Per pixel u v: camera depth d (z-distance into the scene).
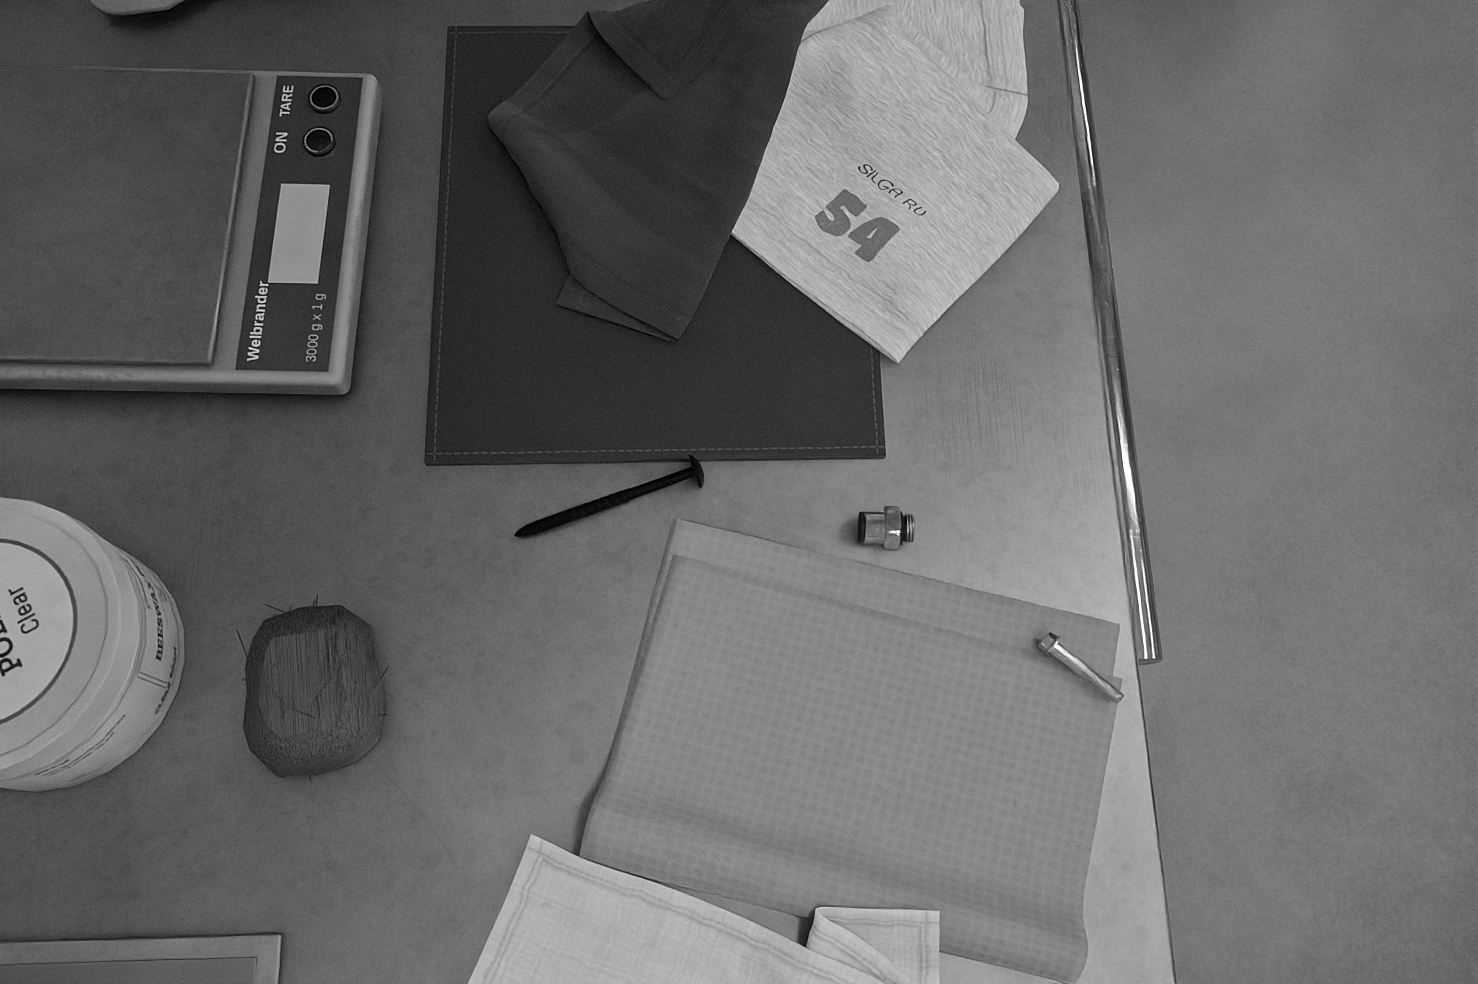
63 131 0.566
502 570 0.538
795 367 0.566
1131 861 0.509
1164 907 0.504
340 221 0.561
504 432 0.553
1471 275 1.616
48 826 0.501
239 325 0.545
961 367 0.573
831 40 0.573
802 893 0.483
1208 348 1.574
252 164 0.569
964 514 0.552
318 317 0.547
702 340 0.569
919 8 0.621
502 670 0.525
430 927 0.494
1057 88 0.620
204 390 0.548
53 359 0.533
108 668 0.458
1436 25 1.733
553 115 0.598
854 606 0.536
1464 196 1.651
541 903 0.495
